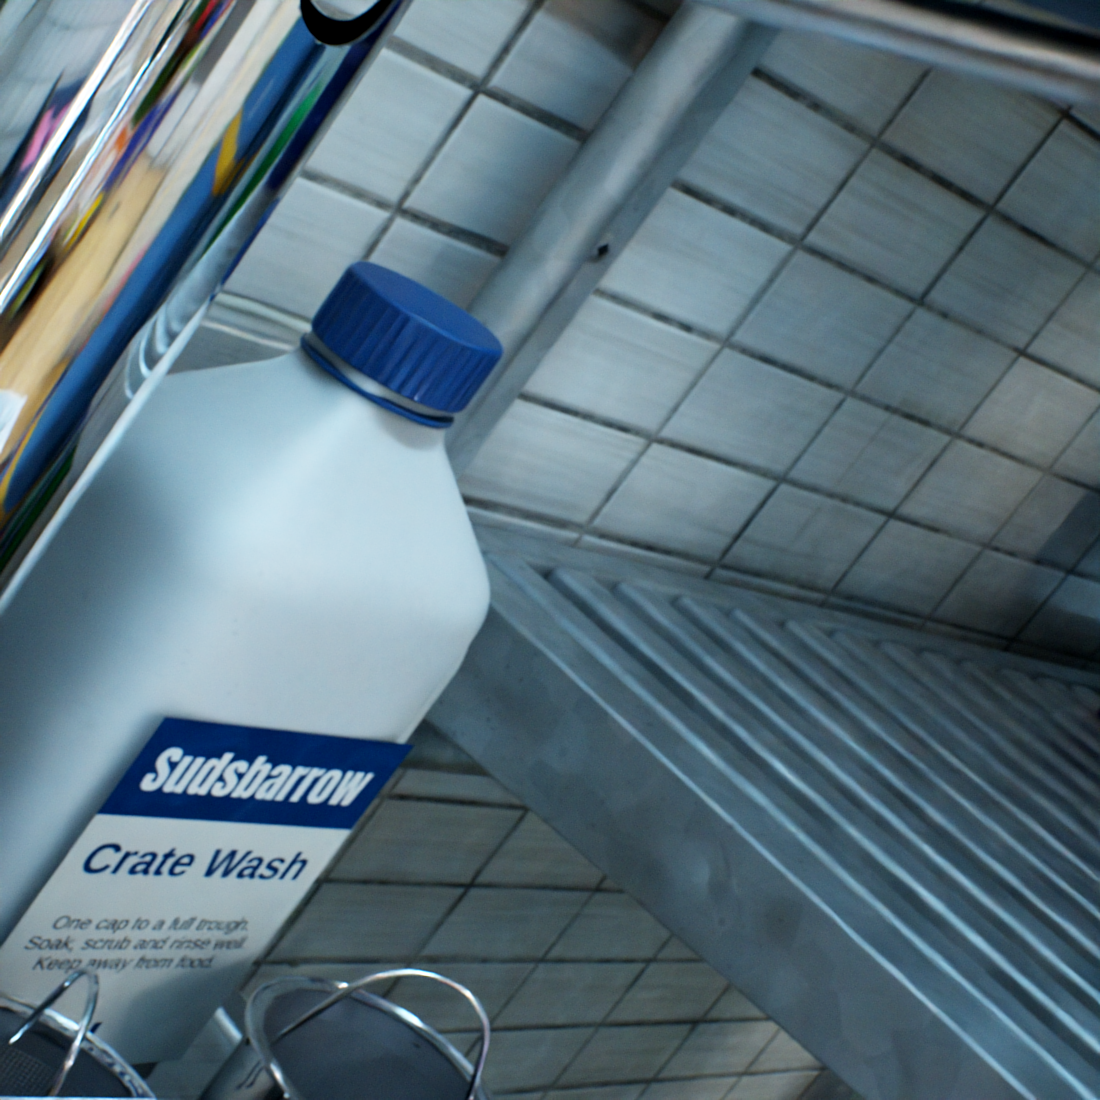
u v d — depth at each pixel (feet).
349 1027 2.050
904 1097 2.116
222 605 1.709
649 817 2.331
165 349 1.459
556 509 2.942
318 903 3.205
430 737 2.879
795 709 2.879
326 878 3.176
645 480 3.024
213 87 1.341
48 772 1.754
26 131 1.337
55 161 1.341
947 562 3.706
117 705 1.733
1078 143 3.138
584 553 2.911
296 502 1.735
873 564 3.558
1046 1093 2.071
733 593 3.173
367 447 1.795
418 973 1.904
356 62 1.402
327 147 2.296
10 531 1.465
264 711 1.798
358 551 1.775
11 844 1.770
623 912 3.806
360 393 1.786
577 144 2.520
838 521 3.406
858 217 2.934
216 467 1.740
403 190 2.400
